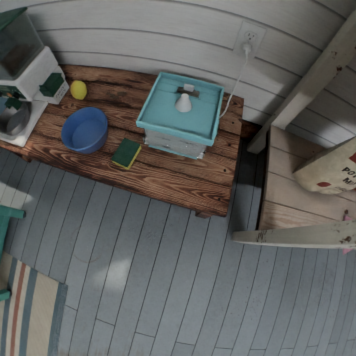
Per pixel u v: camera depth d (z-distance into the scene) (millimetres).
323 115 566
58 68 552
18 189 728
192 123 454
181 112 462
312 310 644
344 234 213
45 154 517
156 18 422
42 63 465
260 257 723
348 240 201
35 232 678
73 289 623
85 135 536
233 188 811
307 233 306
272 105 630
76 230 703
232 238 729
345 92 432
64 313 583
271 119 636
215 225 756
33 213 703
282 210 538
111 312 611
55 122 555
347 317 623
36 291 592
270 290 677
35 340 510
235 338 603
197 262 704
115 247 698
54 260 652
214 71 570
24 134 520
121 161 503
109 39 517
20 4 356
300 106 501
